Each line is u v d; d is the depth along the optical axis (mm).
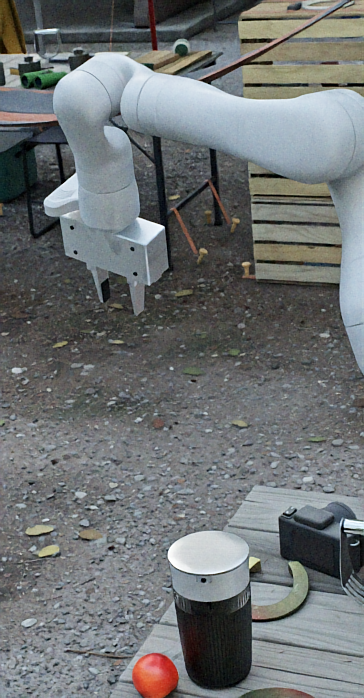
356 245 1437
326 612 1827
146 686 1670
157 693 1671
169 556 1661
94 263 1772
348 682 1687
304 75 4783
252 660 1746
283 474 3810
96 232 1732
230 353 4604
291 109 1393
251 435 4048
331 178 1410
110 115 1602
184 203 5490
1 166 6410
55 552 3538
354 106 1408
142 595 3329
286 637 1784
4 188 6451
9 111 4653
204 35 9903
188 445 4026
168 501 3742
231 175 6550
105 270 1813
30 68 5431
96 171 1647
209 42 9652
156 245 1714
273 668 1727
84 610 3293
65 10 10948
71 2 11294
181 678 1726
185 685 1712
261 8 4892
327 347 4586
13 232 6075
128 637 3173
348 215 1456
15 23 6820
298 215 5005
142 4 9811
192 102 1487
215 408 4241
